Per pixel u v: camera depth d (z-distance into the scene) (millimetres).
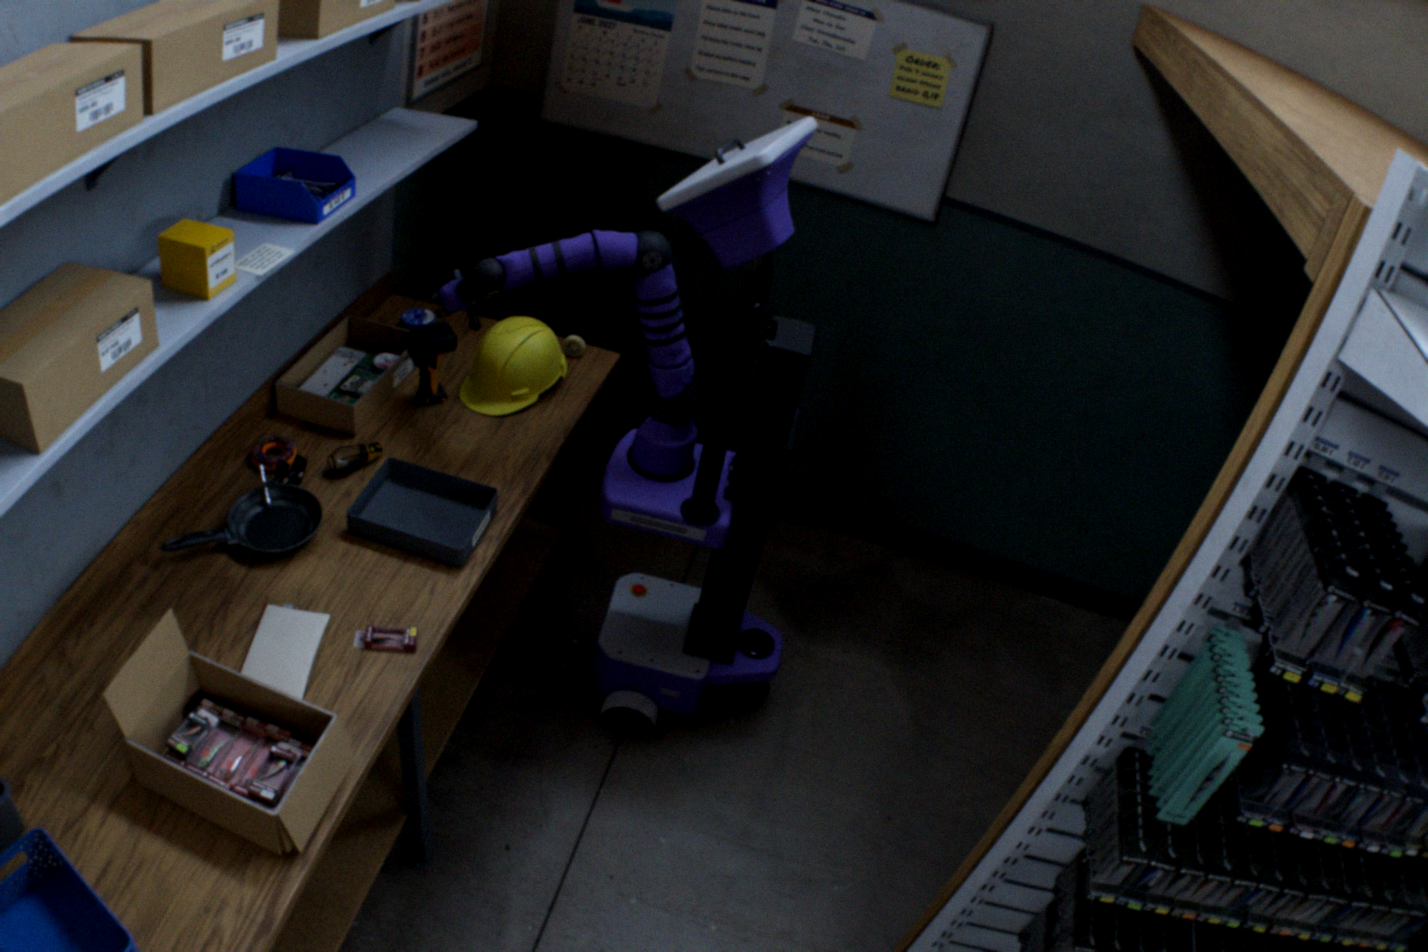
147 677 1397
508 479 2163
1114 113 2405
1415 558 1038
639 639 2687
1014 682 3142
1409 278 839
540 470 2204
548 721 2734
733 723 2842
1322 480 1013
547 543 2945
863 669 3083
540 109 2827
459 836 2406
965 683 3106
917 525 3454
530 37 2698
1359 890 1200
